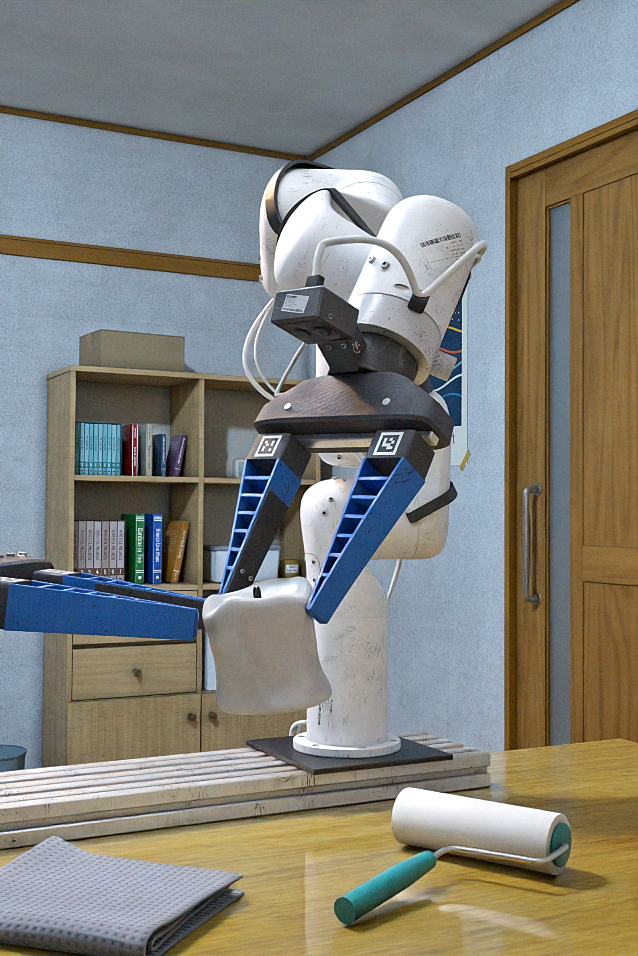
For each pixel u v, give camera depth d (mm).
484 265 3401
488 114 3399
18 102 3886
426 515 1322
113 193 4098
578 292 3047
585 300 3027
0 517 3890
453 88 3568
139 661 3778
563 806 1274
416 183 3750
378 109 3925
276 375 4371
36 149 3977
